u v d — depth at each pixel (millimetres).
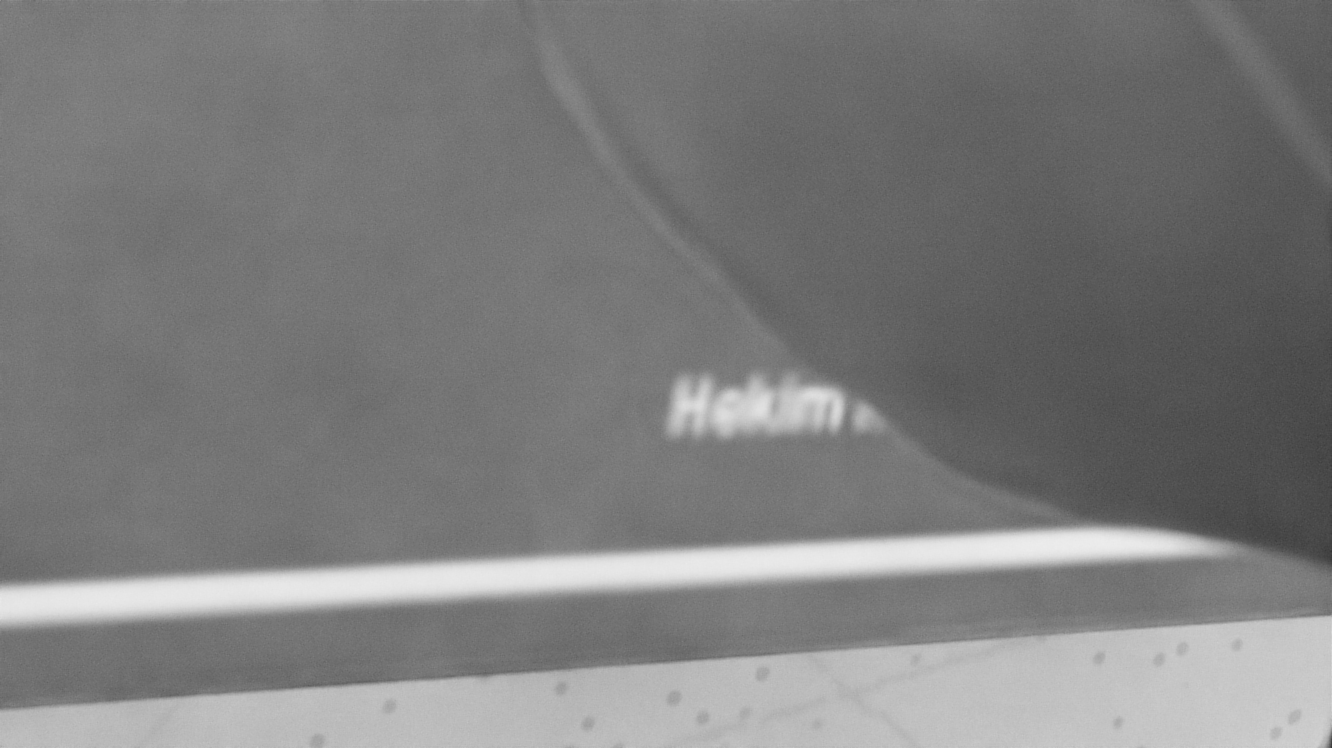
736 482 111
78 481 100
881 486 113
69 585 101
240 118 99
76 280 98
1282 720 167
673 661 112
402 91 101
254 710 140
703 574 111
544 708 146
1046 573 118
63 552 100
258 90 99
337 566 105
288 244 101
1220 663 164
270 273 101
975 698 157
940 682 156
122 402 100
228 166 100
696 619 111
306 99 100
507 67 103
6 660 100
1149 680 162
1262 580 122
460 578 107
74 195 98
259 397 102
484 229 104
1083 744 161
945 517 115
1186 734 164
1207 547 121
